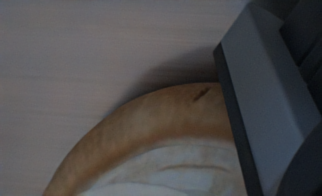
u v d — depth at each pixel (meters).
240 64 0.076
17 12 0.110
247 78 0.073
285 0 0.102
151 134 0.091
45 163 0.116
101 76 0.110
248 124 0.066
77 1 0.108
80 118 0.113
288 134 0.058
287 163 0.056
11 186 0.118
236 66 0.077
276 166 0.057
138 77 0.109
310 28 0.076
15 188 0.118
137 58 0.109
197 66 0.107
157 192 0.075
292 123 0.059
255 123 0.065
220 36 0.105
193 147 0.090
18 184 0.118
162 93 0.096
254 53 0.074
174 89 0.096
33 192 0.118
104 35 0.109
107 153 0.091
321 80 0.068
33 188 0.118
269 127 0.062
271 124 0.062
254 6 0.087
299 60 0.074
